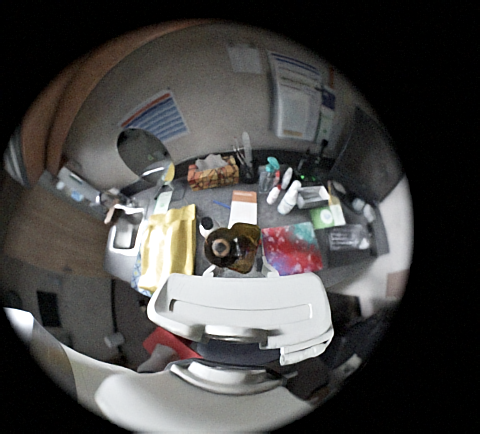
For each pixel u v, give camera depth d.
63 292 0.468
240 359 0.148
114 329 1.042
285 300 0.063
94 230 1.085
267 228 0.315
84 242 0.899
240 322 0.063
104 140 0.256
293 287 0.069
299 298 0.057
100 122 0.161
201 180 0.423
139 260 0.410
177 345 0.336
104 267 0.543
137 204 0.596
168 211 0.495
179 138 0.346
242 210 0.371
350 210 0.170
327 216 0.222
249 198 0.379
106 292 1.236
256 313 0.066
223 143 0.366
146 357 0.778
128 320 1.125
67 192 3.049
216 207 0.420
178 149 0.401
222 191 0.439
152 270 0.359
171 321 0.066
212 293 0.096
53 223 0.438
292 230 0.283
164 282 0.119
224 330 0.051
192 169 0.446
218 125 0.286
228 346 0.219
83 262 0.830
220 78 0.097
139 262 0.406
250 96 0.144
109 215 0.611
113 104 0.117
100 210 2.996
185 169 0.504
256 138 0.311
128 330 1.050
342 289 0.259
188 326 0.060
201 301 0.090
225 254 0.065
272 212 0.340
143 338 0.948
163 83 0.106
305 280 0.068
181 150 0.408
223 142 0.361
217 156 0.356
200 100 0.188
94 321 0.760
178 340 0.349
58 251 0.484
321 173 0.295
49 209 0.366
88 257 0.925
